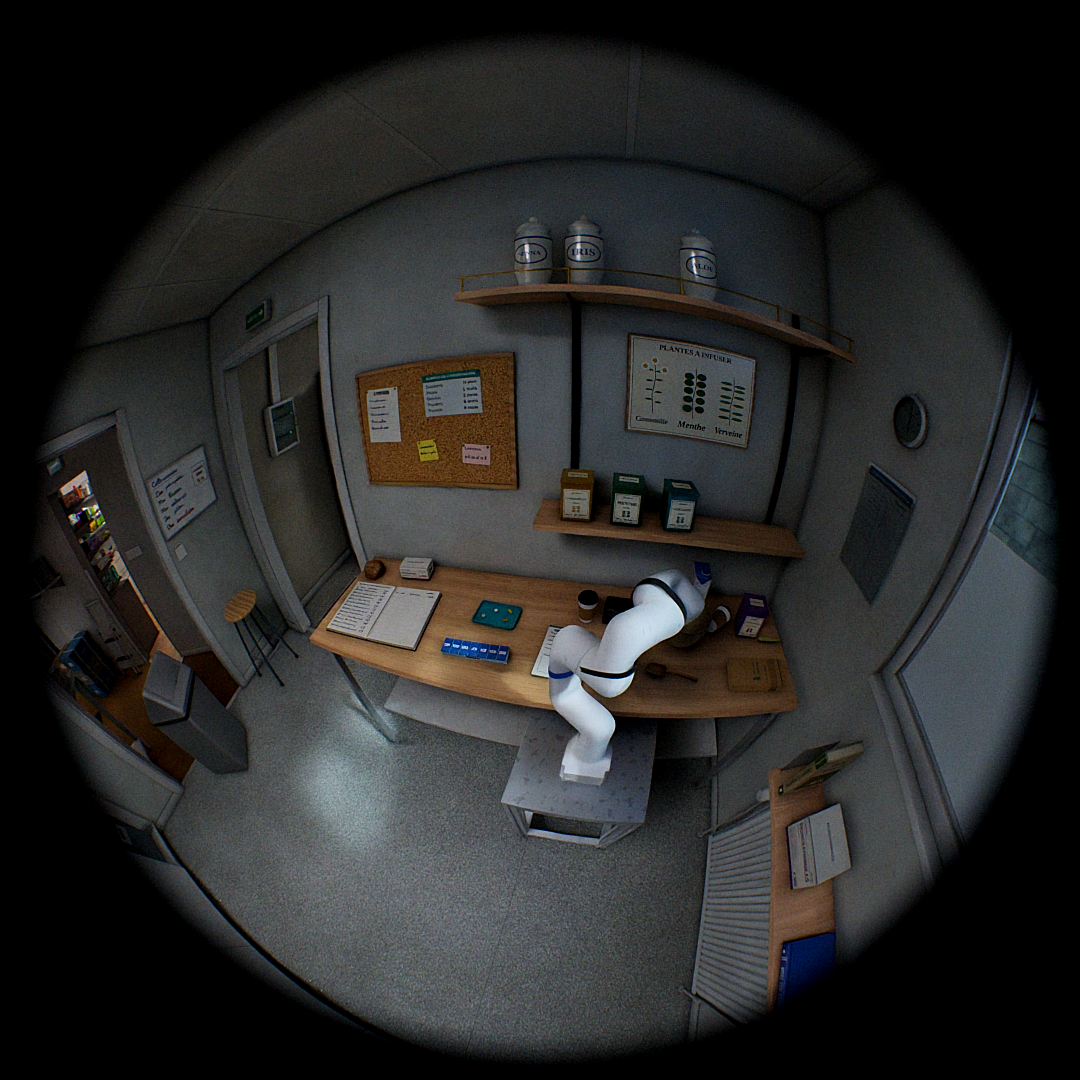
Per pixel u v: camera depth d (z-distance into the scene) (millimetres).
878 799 271
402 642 1065
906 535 426
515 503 1234
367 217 645
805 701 785
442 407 1067
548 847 1094
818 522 892
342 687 1814
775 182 325
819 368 717
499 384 998
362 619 1141
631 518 1014
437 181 566
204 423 1147
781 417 862
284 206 368
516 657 1053
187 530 1152
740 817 872
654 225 612
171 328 606
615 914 732
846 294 454
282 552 2139
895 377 381
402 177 487
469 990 350
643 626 539
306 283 807
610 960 502
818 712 687
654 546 1221
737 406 882
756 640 1045
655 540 1000
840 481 743
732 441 948
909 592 400
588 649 600
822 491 862
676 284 723
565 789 762
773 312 673
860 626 589
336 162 283
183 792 665
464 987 361
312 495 2448
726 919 429
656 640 567
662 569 1265
